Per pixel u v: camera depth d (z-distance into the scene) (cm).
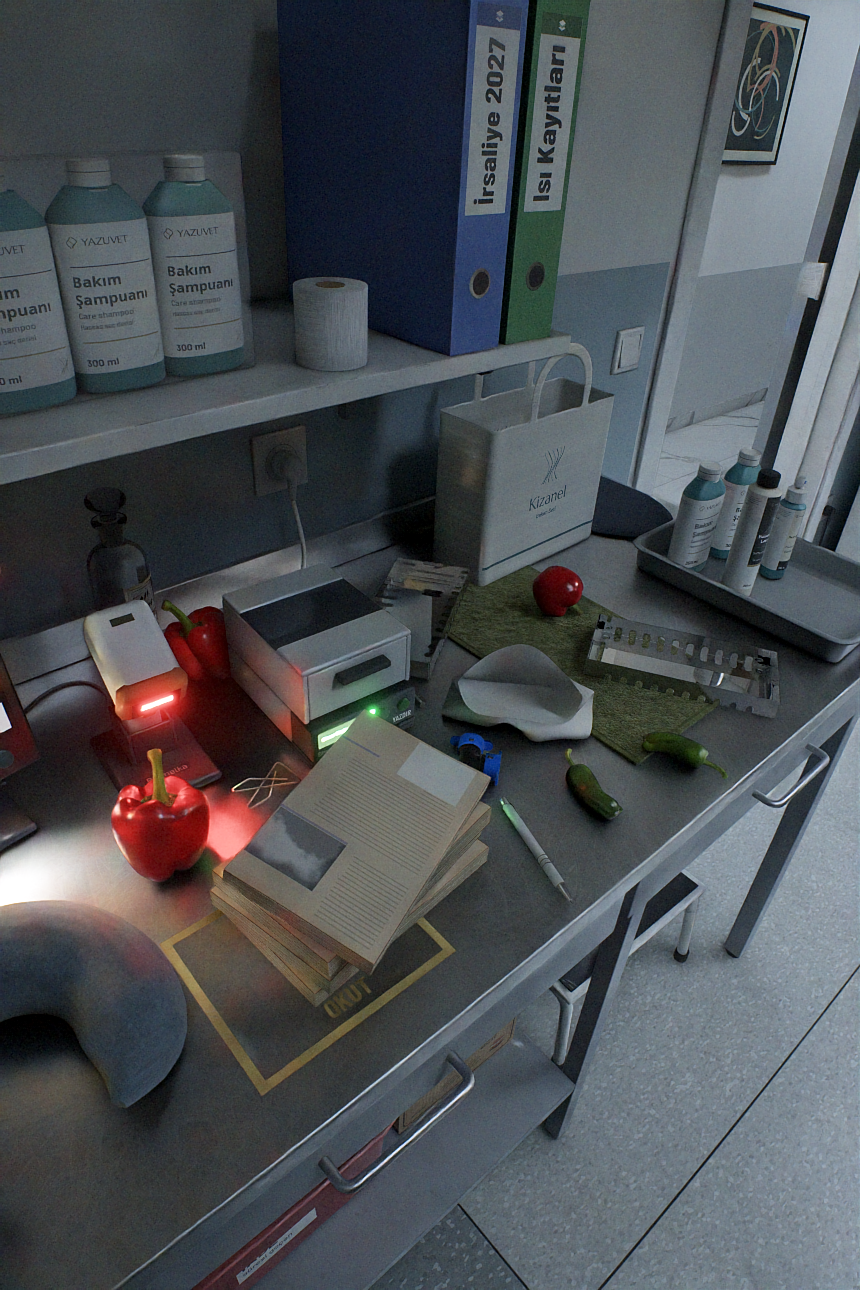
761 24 324.2
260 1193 54.7
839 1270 121.4
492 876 75.5
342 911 61.7
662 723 94.2
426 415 122.9
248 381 70.0
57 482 89.8
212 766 83.5
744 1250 123.7
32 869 73.5
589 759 89.3
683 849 90.0
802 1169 134.1
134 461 94.9
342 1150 65.0
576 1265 121.6
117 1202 51.6
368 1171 62.3
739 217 381.7
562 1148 136.1
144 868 70.7
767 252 412.8
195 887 72.9
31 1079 57.9
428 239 75.2
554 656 104.3
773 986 163.2
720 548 126.8
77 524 93.8
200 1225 51.0
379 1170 62.6
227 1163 54.0
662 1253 123.2
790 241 422.9
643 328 147.9
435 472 130.1
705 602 117.9
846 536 262.6
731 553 115.7
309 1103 57.7
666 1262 122.2
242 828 78.9
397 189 75.8
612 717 94.7
